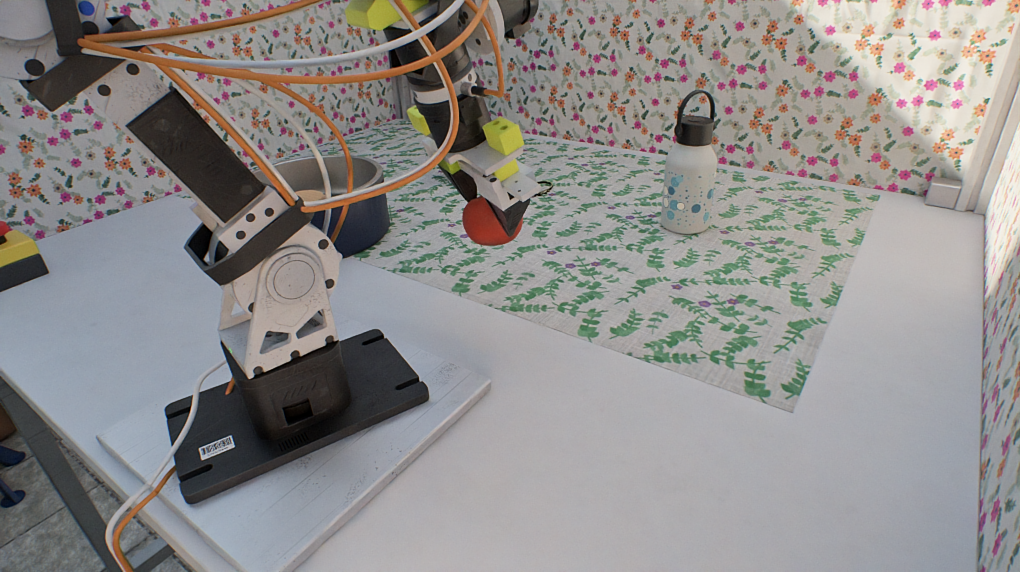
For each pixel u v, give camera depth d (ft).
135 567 3.812
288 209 1.372
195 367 2.013
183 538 1.413
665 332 2.076
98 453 1.671
